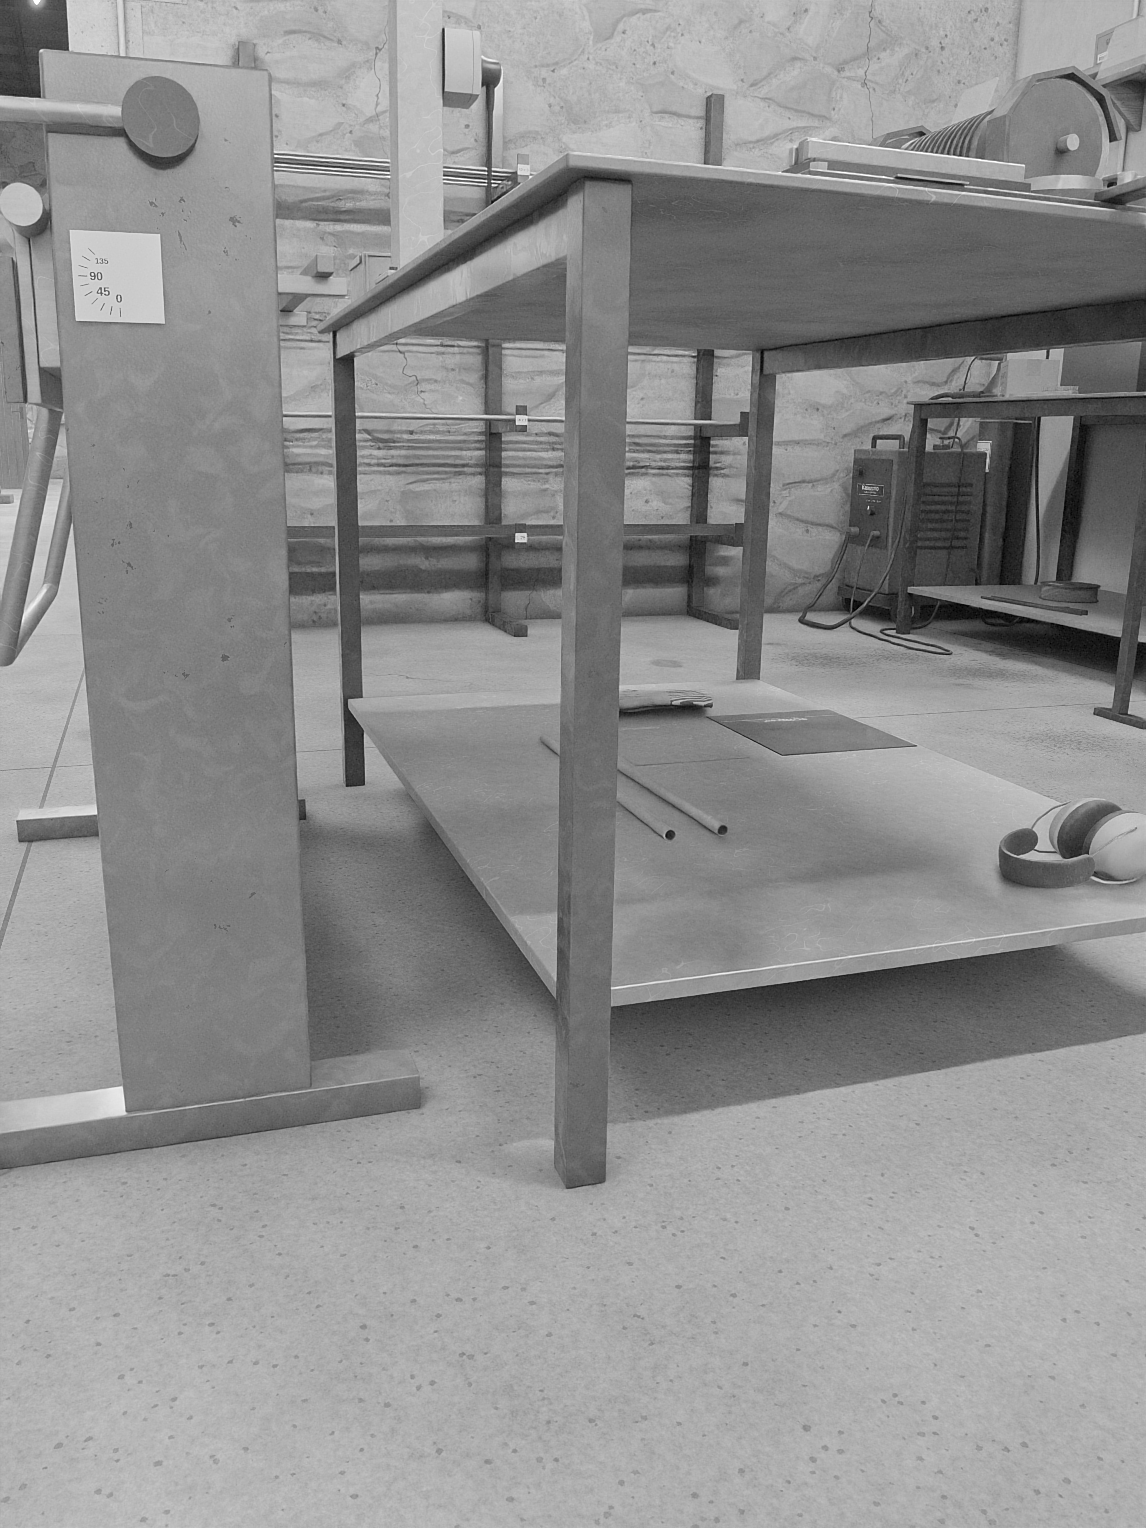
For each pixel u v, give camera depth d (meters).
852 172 0.997
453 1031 1.426
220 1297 0.971
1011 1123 1.246
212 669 1.085
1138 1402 0.873
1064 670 3.871
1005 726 3.061
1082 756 2.771
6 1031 1.401
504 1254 1.032
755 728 2.178
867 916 1.316
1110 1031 1.448
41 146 19.082
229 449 1.043
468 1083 1.310
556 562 4.743
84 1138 1.151
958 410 4.137
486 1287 0.991
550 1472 0.809
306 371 4.275
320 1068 1.256
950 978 1.590
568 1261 1.025
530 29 4.218
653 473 4.777
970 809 1.715
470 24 4.153
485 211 1.092
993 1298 0.984
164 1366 0.895
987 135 1.410
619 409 0.954
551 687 3.448
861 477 4.838
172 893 1.125
